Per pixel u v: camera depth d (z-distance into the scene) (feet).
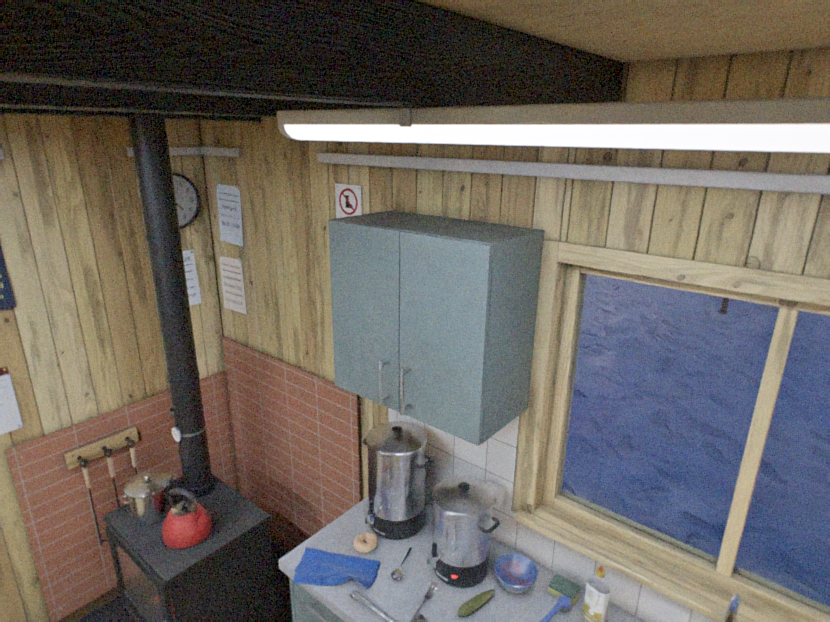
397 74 2.503
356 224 5.640
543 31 3.228
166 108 4.257
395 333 5.651
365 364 6.085
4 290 7.301
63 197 7.629
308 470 9.229
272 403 9.449
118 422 8.858
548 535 6.151
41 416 8.016
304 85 2.118
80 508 8.680
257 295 9.063
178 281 7.282
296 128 3.387
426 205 6.303
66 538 8.610
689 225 4.560
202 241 9.412
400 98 2.553
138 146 6.638
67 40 1.487
